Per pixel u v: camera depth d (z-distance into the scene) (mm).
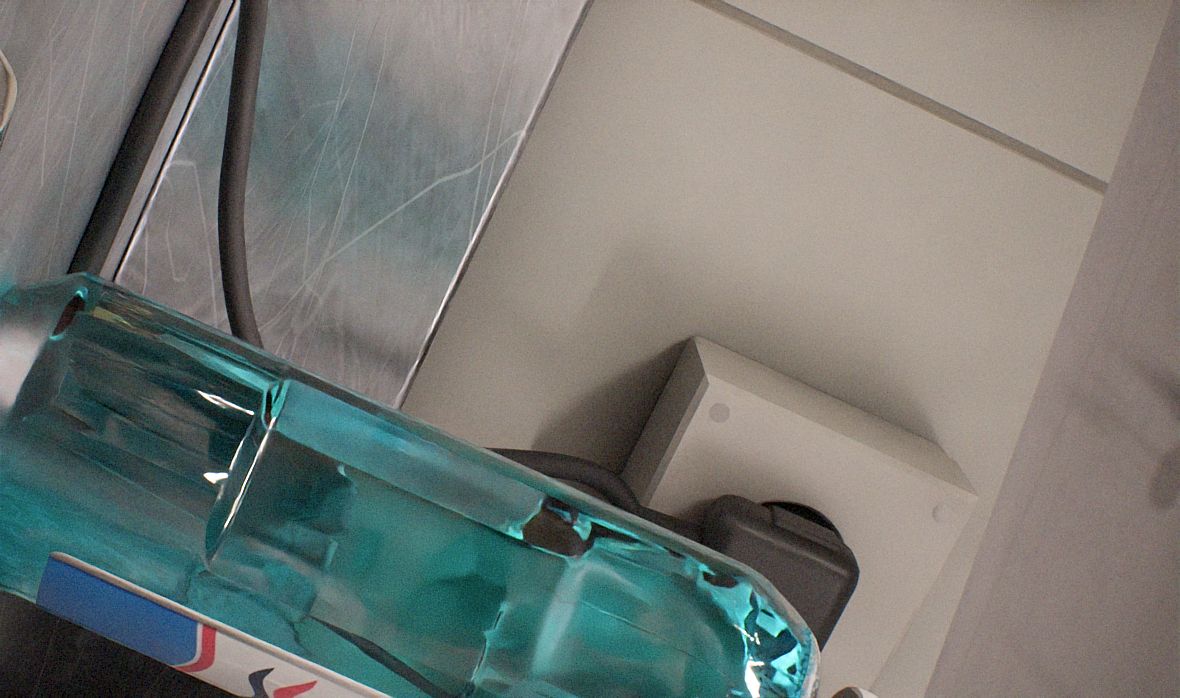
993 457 660
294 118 621
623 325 655
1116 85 634
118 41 393
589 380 660
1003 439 659
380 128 621
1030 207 643
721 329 654
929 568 615
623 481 600
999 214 643
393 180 624
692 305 653
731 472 611
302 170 624
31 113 326
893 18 632
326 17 614
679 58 637
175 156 625
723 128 641
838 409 639
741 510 592
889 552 614
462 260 629
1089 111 636
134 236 632
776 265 649
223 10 598
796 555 590
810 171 643
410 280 630
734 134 641
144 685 662
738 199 646
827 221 646
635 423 662
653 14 634
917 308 651
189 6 481
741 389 607
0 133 172
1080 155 639
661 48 636
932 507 611
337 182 625
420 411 664
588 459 665
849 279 650
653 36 636
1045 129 637
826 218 646
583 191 647
